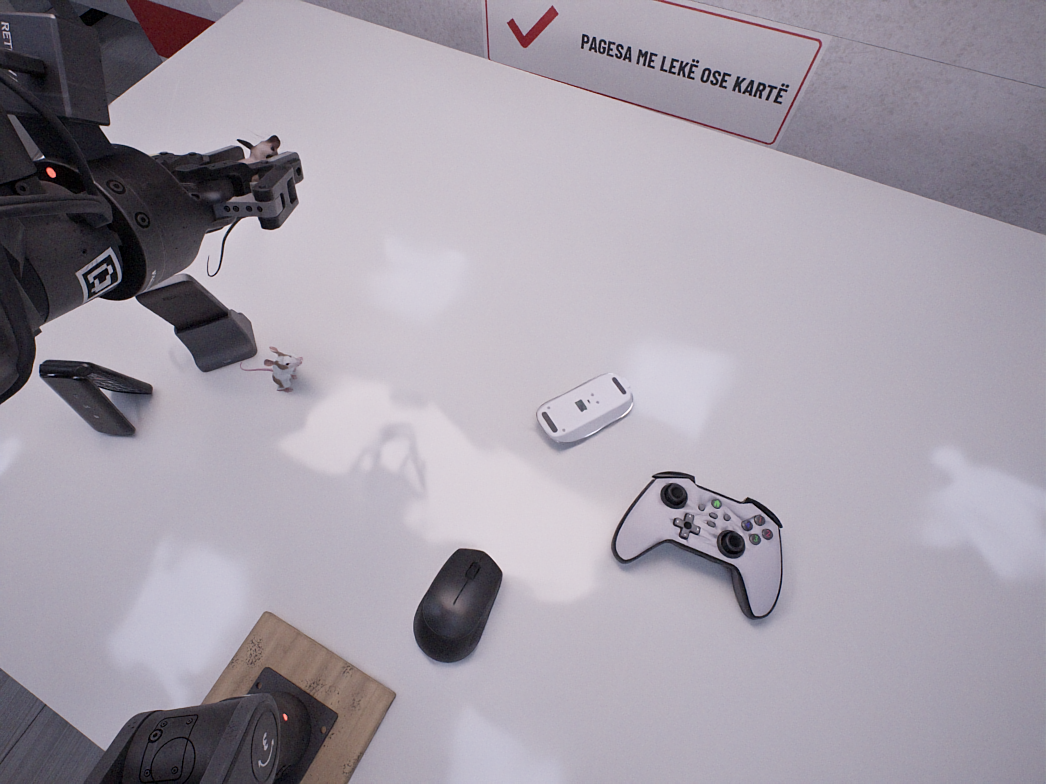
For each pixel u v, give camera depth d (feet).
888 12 2.217
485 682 1.597
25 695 3.967
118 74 7.257
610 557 1.751
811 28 2.381
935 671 1.588
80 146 0.867
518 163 2.570
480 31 3.121
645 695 1.575
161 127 2.736
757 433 1.933
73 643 1.667
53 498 1.875
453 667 1.617
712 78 2.741
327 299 2.234
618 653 1.625
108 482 1.897
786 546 1.755
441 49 2.982
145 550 1.789
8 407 2.038
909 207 2.399
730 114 2.847
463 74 2.880
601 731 1.537
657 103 2.981
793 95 2.632
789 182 2.481
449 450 1.927
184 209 0.991
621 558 1.679
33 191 0.786
